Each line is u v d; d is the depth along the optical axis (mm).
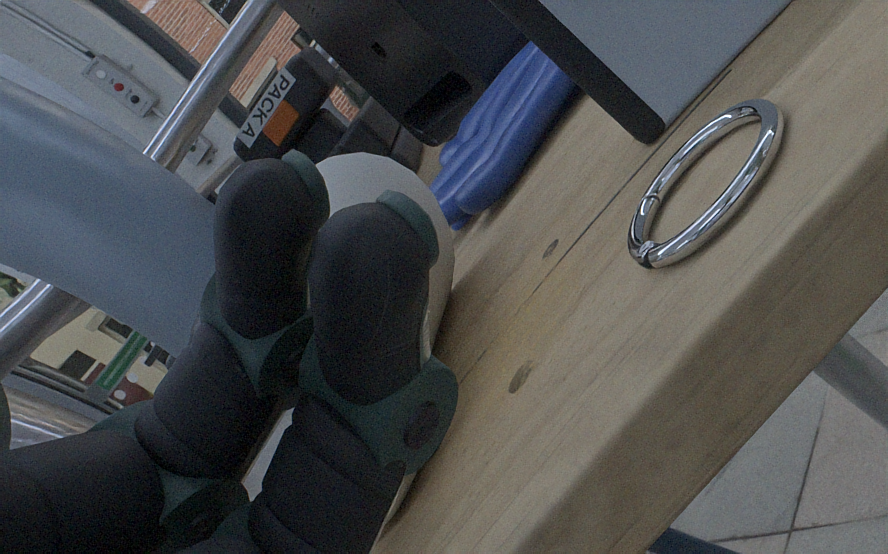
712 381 131
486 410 168
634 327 145
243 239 65
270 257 67
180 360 70
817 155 140
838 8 176
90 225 332
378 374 70
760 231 137
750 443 1502
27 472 58
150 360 2241
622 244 172
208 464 69
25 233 326
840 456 1338
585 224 195
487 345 189
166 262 344
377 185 206
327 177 202
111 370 2572
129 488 62
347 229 66
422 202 220
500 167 260
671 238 147
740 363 132
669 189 170
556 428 141
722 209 143
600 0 182
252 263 66
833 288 135
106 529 60
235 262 66
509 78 311
